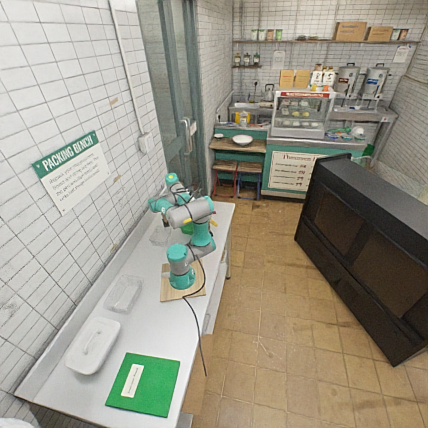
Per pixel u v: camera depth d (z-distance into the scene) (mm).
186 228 1357
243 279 2041
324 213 1850
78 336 878
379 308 1494
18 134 620
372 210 1395
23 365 709
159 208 926
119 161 1073
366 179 1578
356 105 3433
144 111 1233
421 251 1155
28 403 739
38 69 650
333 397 1362
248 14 3083
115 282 1070
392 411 1300
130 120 1119
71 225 838
